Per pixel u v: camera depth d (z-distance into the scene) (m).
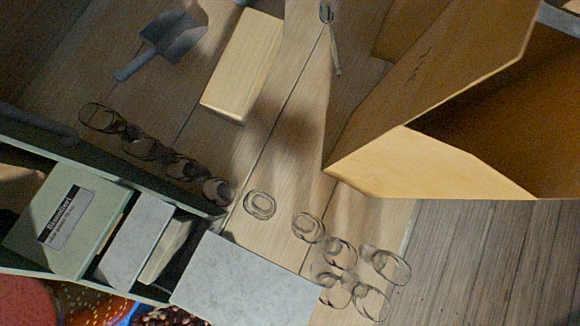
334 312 0.371
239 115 0.366
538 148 0.158
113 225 0.254
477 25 0.116
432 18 0.339
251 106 0.402
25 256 0.234
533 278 1.274
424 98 0.132
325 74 0.442
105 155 0.341
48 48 0.405
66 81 0.409
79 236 0.240
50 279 0.247
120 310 0.324
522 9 0.086
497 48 0.088
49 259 0.234
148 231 0.265
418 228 1.283
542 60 0.189
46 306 0.228
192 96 0.418
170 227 0.273
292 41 0.450
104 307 0.290
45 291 0.231
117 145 0.395
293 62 0.443
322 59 0.447
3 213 0.287
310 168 0.409
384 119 0.190
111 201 0.247
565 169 0.136
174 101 0.414
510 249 1.294
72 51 0.419
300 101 0.430
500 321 1.226
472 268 1.264
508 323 1.226
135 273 0.257
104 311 0.291
